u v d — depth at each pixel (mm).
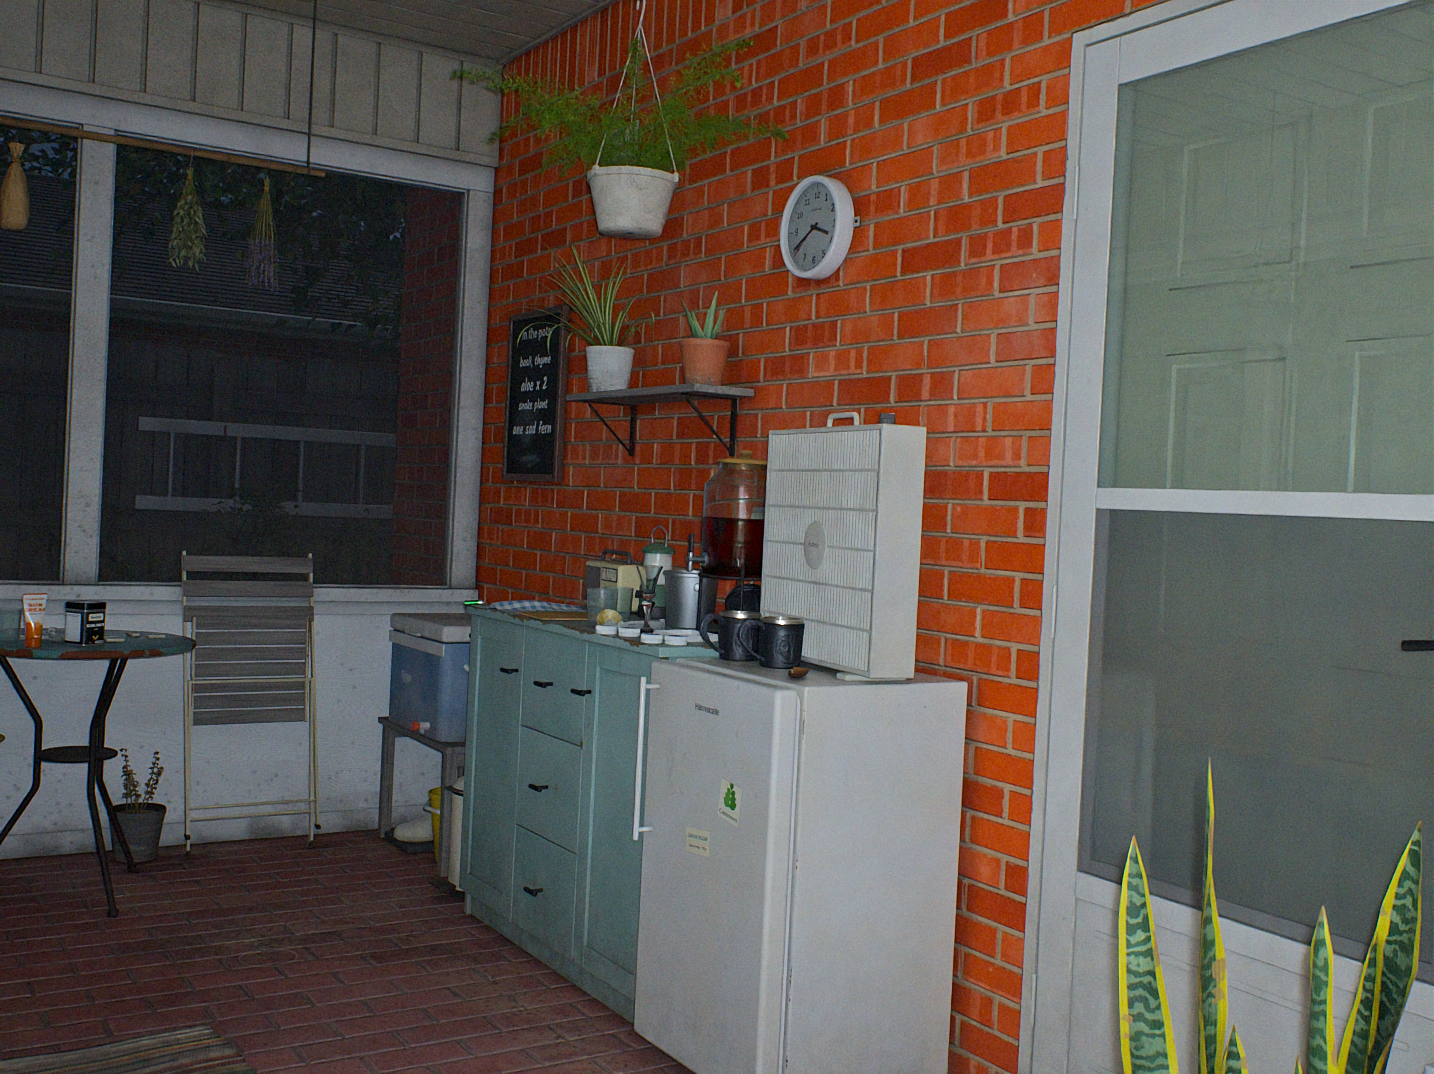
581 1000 3388
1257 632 2394
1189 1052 2486
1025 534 2844
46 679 4407
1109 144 2698
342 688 4902
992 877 2890
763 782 2698
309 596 4769
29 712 3985
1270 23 2408
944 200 3082
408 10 4591
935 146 3115
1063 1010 2723
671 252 4053
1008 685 2870
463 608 5117
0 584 4306
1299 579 2342
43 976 3363
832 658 2934
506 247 5019
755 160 3707
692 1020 2881
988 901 2898
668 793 2989
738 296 3754
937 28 3119
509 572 4907
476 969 3572
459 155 5018
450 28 4748
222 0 4575
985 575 2937
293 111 4713
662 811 3007
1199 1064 1360
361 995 3343
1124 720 2627
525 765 3689
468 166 5070
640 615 3862
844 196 3346
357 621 4921
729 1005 2770
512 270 4968
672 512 4002
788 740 2688
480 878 3924
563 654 3527
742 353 3729
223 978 3411
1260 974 2372
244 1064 2893
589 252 4481
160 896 4053
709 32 3920
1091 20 2742
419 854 4661
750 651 2987
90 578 4463
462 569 5117
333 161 4815
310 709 4705
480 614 3934
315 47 4743
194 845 4636
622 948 3246
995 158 2956
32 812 4401
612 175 3408
